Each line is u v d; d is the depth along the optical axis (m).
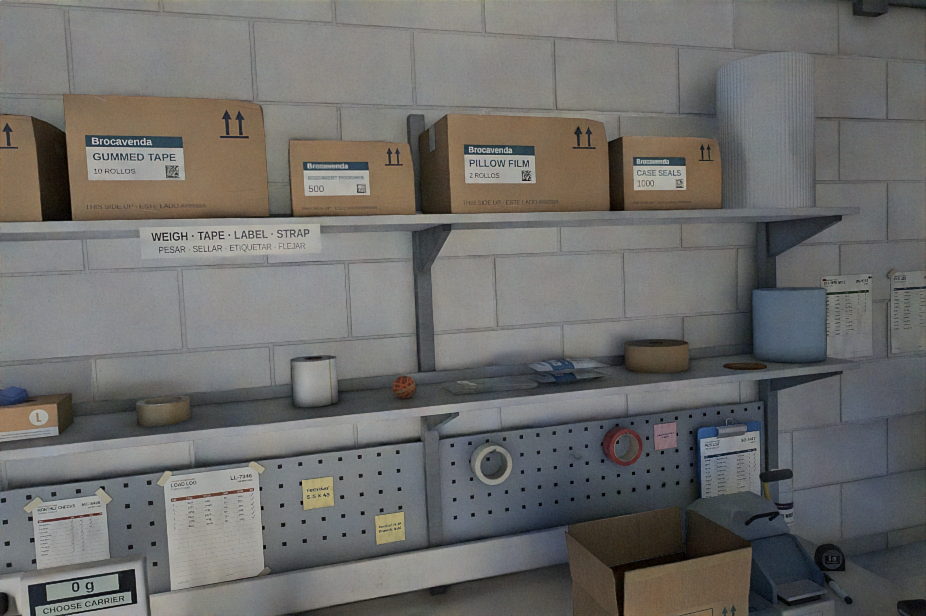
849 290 2.203
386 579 1.706
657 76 1.958
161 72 1.575
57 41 1.509
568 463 1.880
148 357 1.597
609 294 1.948
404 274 1.768
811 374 1.889
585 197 1.550
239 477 1.621
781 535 1.641
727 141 1.784
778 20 2.072
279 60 1.650
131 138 1.266
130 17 1.550
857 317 2.218
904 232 2.262
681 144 1.617
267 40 1.640
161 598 1.551
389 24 1.724
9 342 1.511
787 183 1.711
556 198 1.525
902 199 2.252
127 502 1.553
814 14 2.110
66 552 1.519
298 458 1.662
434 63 1.763
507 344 1.863
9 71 1.485
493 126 1.468
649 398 2.004
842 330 2.202
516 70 1.831
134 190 1.273
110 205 1.262
